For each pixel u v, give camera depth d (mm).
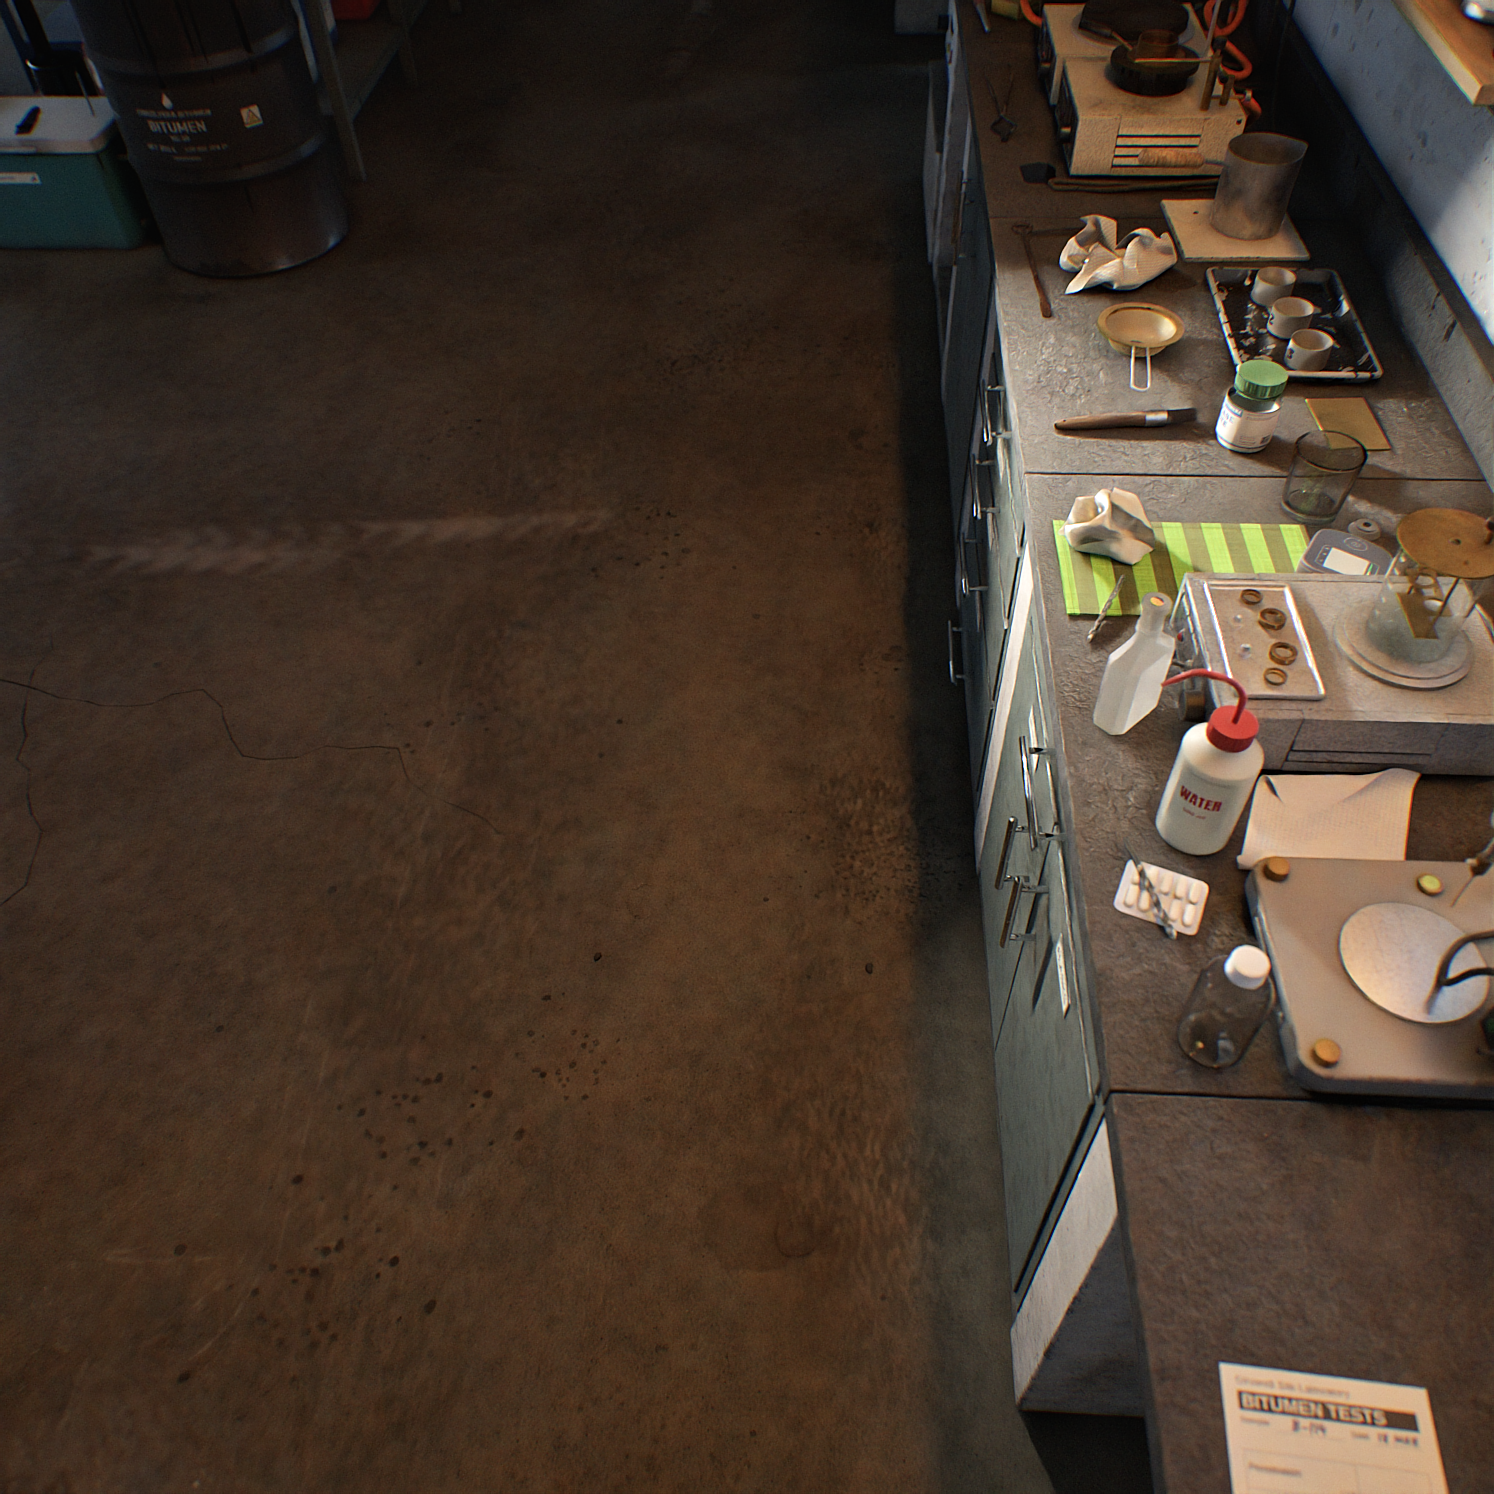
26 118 3765
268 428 3262
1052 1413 1693
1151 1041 1114
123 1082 2047
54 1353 1774
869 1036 2070
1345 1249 991
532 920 2237
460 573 2864
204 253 3730
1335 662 1290
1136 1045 1112
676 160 4246
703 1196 1900
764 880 2282
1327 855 1239
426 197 4109
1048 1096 1502
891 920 2219
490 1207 1897
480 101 4608
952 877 2276
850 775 2441
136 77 3351
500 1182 1922
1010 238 2082
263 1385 1740
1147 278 1952
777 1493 1639
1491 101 1352
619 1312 1792
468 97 4634
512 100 4607
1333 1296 968
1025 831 1599
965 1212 1875
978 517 2062
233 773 2482
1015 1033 1761
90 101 3845
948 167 3380
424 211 4044
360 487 3086
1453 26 1450
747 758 2476
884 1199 1891
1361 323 1884
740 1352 1753
